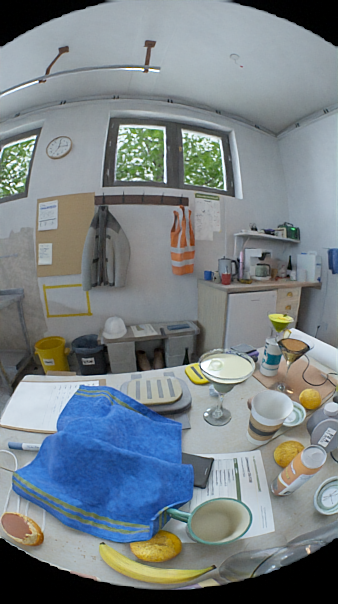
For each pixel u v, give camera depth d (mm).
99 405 386
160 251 1786
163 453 269
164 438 315
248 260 1861
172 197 1690
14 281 1442
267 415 320
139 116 1495
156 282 1835
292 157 1740
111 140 1520
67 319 1669
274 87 853
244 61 589
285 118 1361
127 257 1638
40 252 1463
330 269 1499
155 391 444
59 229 1476
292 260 2212
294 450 207
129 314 1825
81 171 1421
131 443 278
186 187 1846
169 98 1361
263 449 260
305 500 95
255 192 1928
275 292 1520
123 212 1621
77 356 1475
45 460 202
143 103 1362
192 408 423
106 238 1490
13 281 1439
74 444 205
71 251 1549
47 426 304
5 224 1299
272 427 248
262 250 1663
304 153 1517
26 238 1406
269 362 511
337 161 1101
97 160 1436
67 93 964
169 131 1644
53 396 418
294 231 1940
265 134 1779
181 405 406
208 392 485
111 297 1748
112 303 1761
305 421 299
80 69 450
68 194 1427
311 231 1810
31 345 1598
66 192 1431
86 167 1425
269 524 77
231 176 1964
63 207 1442
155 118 1559
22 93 618
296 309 1675
